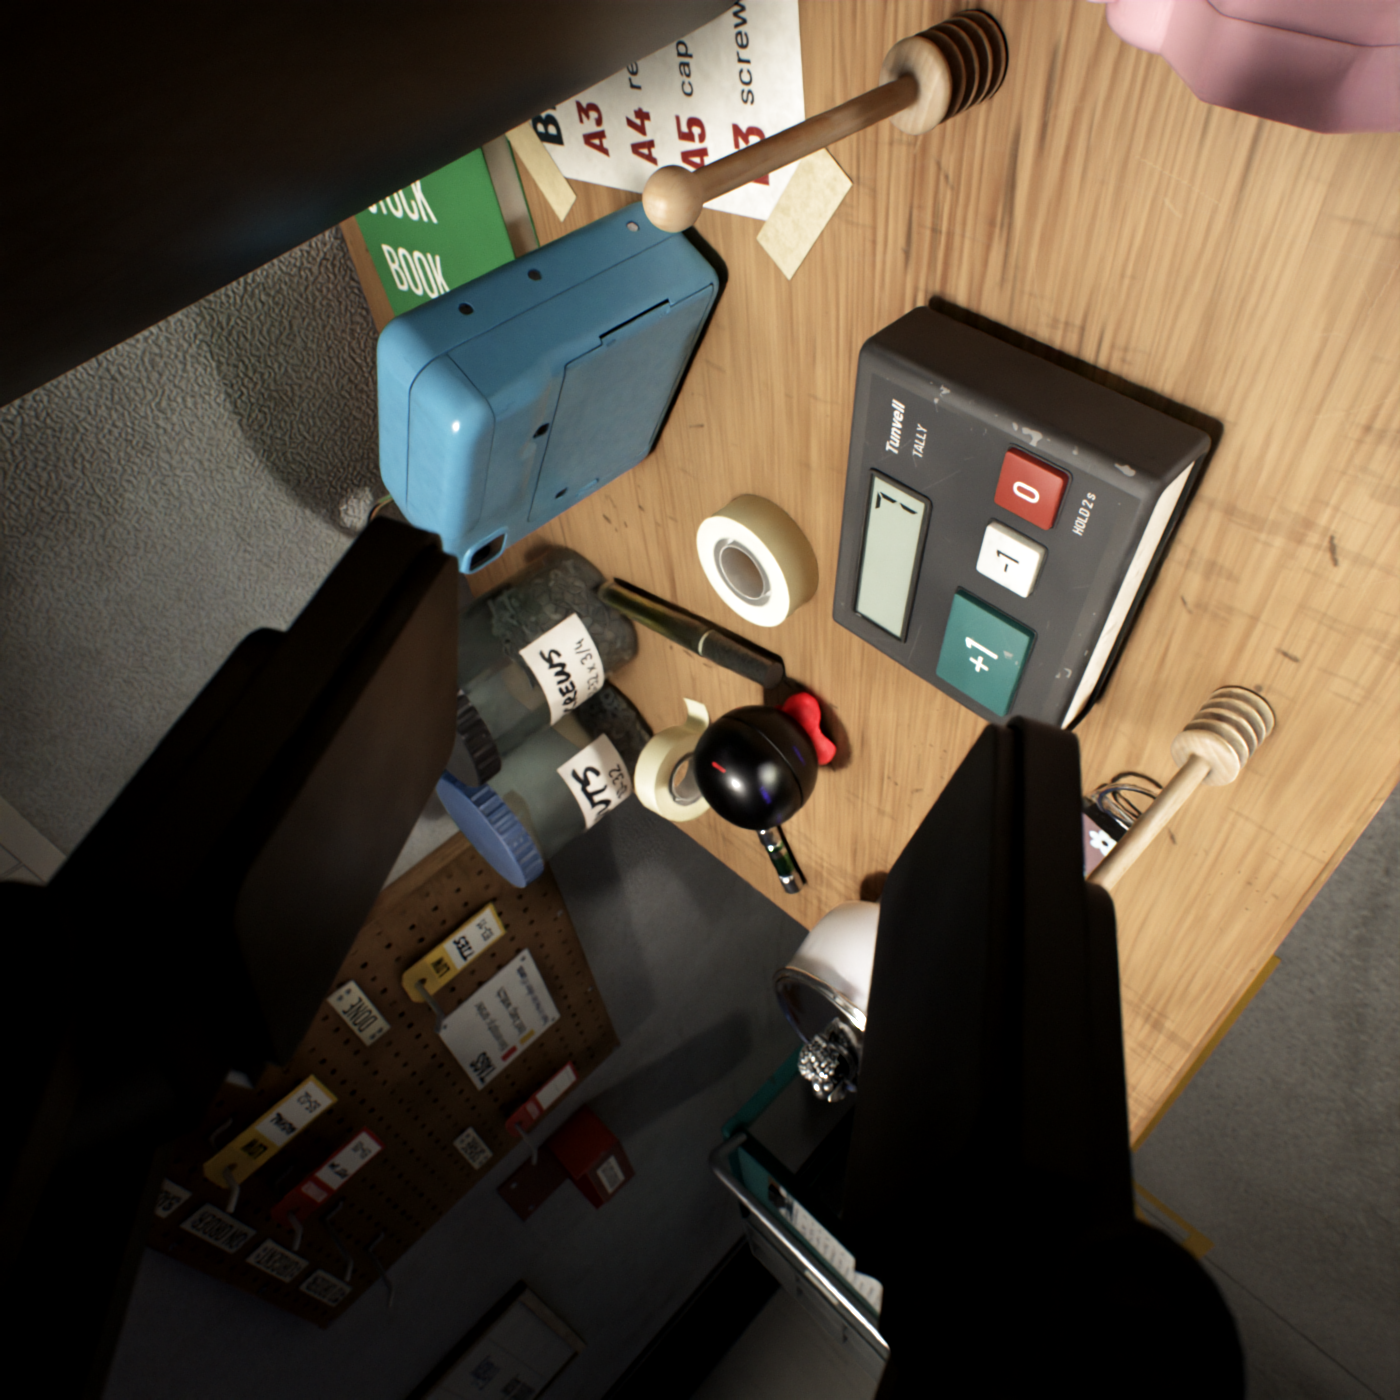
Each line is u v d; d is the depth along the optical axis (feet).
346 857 0.264
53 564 1.755
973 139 0.843
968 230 0.897
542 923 3.394
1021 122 0.805
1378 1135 5.751
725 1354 10.483
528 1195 4.603
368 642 0.247
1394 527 0.781
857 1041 1.564
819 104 0.931
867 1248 0.267
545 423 1.120
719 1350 10.179
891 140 0.899
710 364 1.275
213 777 0.210
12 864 1.961
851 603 1.154
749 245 1.103
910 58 0.750
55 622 1.806
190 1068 0.221
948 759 1.414
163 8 0.496
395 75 0.638
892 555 1.055
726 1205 7.381
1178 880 1.211
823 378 1.143
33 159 0.503
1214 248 0.756
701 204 0.649
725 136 1.034
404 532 0.270
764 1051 6.158
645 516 1.628
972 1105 0.207
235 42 0.536
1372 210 0.671
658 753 1.867
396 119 0.676
